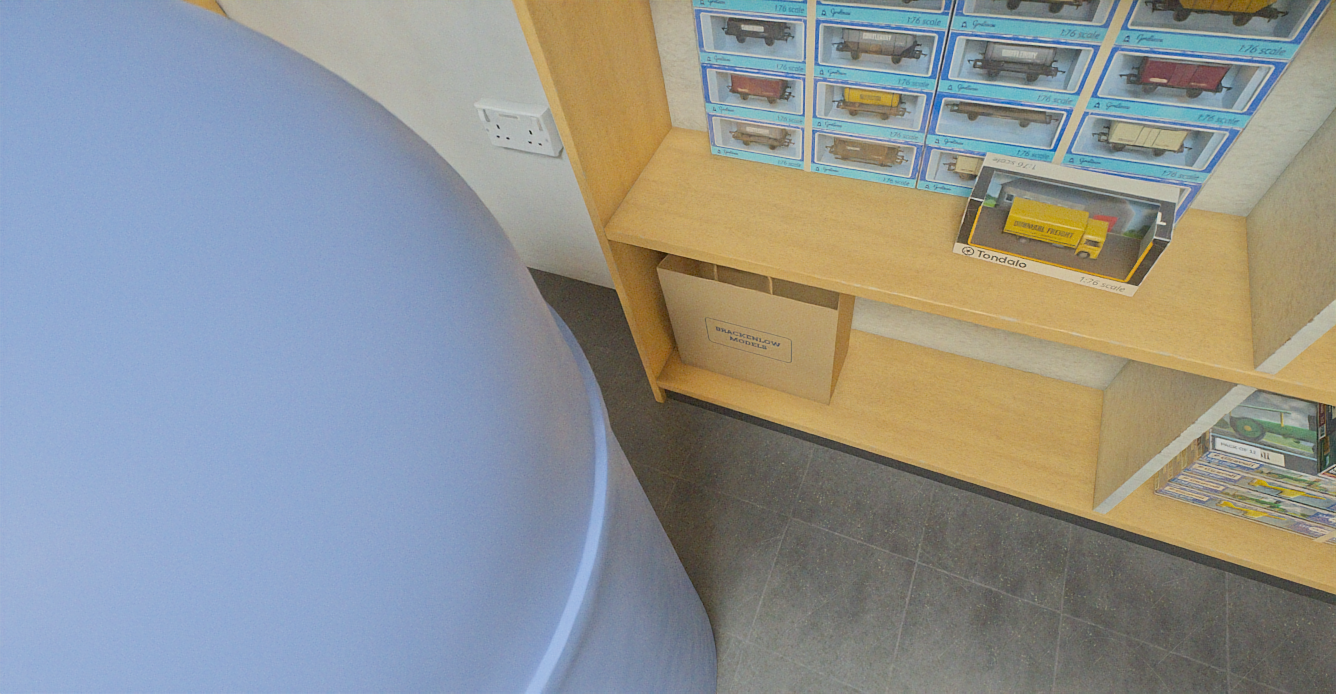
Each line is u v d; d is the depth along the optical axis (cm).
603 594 39.3
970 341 111.2
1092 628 95.7
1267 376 62.6
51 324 15.3
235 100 21.2
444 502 22.8
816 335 96.8
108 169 17.2
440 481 22.6
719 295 98.5
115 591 15.6
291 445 18.5
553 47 67.0
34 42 18.2
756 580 105.9
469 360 24.7
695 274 115.2
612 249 90.9
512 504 26.6
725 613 103.6
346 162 23.3
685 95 92.3
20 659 14.6
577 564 34.5
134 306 16.5
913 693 93.8
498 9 94.6
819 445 118.5
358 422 20.1
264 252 19.2
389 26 106.7
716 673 97.7
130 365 16.1
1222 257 71.3
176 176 18.3
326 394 19.4
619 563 42.3
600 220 85.7
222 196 18.9
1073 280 71.6
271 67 24.1
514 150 120.5
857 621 100.4
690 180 90.3
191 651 16.7
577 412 36.2
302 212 20.6
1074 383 109.3
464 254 26.8
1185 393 76.7
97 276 16.2
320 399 19.3
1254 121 65.7
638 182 91.5
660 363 120.4
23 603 14.5
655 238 84.5
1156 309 68.5
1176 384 80.0
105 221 16.7
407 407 21.6
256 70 23.2
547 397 30.8
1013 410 107.9
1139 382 92.7
